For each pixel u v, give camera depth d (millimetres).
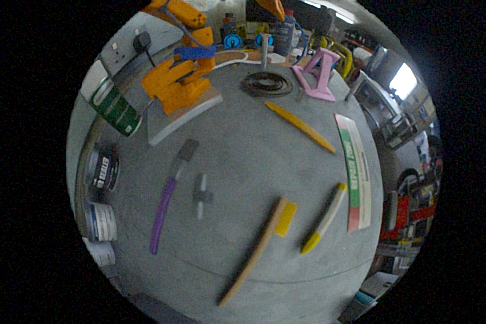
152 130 124
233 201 110
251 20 318
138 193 104
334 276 68
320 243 92
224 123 145
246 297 64
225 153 129
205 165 123
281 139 138
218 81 187
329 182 118
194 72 134
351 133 147
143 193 105
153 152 128
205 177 112
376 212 98
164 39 130
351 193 111
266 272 81
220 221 102
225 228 99
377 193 109
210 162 125
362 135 150
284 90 167
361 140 145
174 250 83
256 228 101
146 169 118
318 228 89
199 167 122
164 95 117
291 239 96
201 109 146
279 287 71
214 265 82
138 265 55
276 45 223
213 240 94
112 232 54
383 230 607
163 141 135
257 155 129
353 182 116
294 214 106
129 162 120
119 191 99
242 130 141
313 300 53
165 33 113
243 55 251
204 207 106
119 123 99
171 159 125
